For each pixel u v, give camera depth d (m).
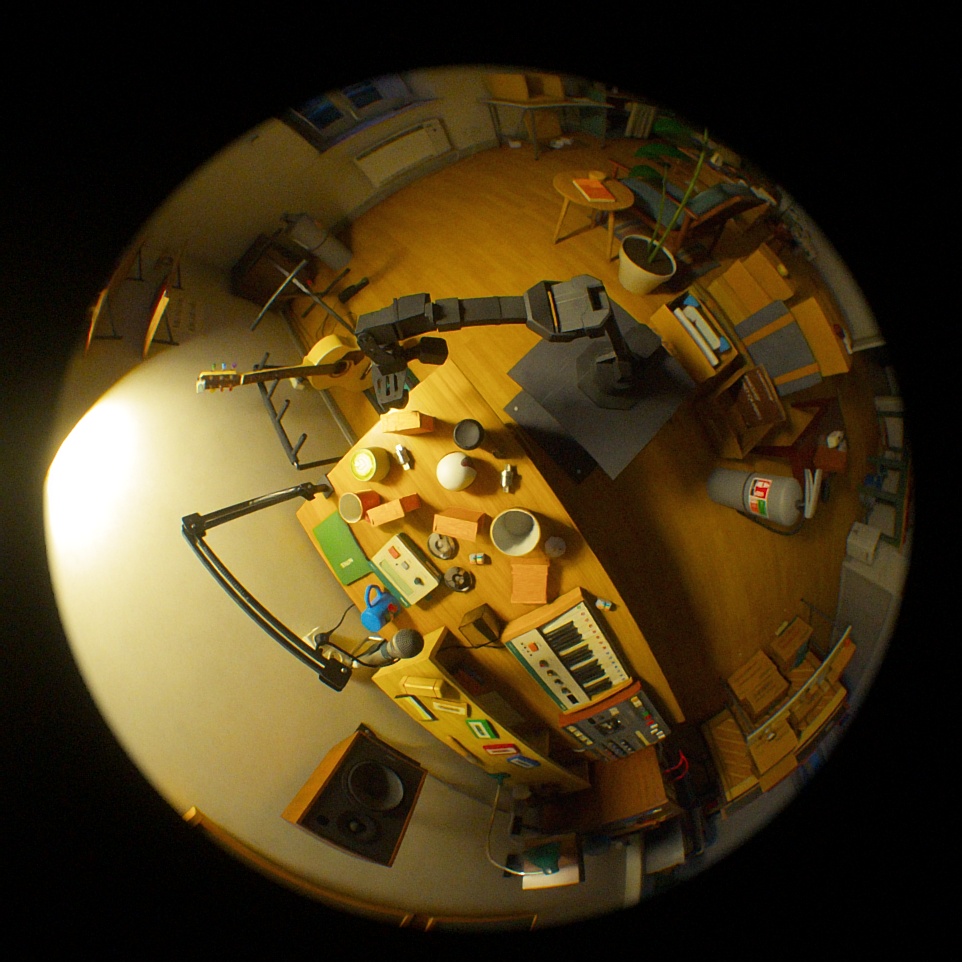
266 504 0.506
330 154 0.464
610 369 0.591
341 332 1.438
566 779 0.597
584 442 0.711
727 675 1.253
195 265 0.532
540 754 0.595
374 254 1.305
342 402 1.505
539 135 0.727
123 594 0.161
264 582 0.578
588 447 0.711
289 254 1.088
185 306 0.507
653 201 0.574
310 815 0.130
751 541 1.128
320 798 0.174
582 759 0.758
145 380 0.325
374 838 0.146
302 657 0.315
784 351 0.631
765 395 0.776
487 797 0.571
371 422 1.485
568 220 1.037
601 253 1.056
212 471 0.565
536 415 1.297
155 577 0.272
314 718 0.439
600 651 0.619
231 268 0.877
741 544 1.150
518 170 0.966
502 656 0.727
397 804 0.238
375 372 0.435
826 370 0.392
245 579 0.526
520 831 0.468
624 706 0.610
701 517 1.199
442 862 0.233
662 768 0.581
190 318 0.550
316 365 0.912
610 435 0.693
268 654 0.461
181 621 0.292
